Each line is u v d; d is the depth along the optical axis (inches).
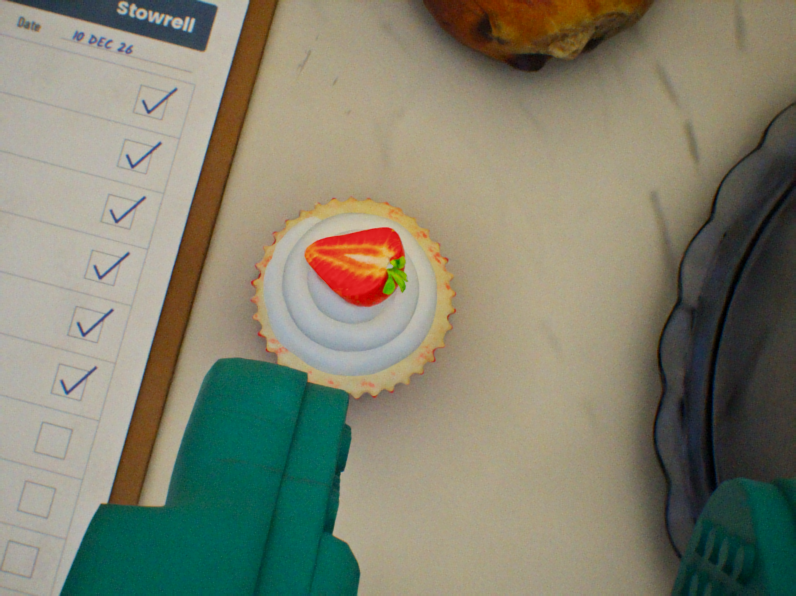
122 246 23.76
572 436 24.02
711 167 24.96
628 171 24.84
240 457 4.38
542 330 24.27
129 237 23.79
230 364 4.84
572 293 24.42
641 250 24.63
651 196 24.80
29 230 23.69
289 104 24.60
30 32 24.24
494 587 23.52
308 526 4.19
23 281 23.55
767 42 25.42
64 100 24.09
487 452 23.87
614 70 25.12
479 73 24.93
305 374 4.86
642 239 24.66
